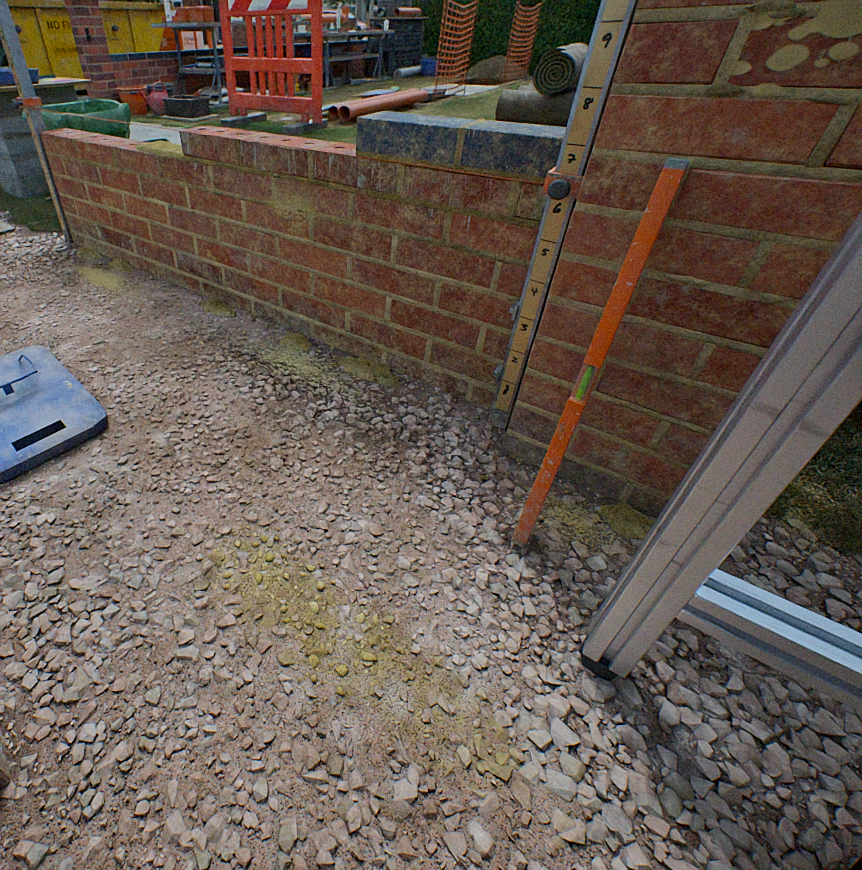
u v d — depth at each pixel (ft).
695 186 1.978
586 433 2.783
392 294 3.633
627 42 1.908
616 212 2.189
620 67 1.951
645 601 1.820
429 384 3.816
